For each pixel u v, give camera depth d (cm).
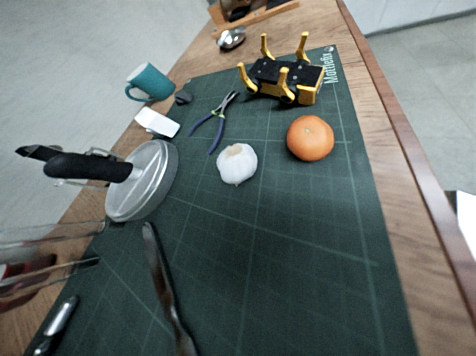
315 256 10.6
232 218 14.5
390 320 7.8
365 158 12.9
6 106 23.0
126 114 39.5
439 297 7.7
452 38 102.4
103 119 34.8
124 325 12.6
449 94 83.2
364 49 21.0
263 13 42.8
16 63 24.1
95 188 24.8
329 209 11.9
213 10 50.5
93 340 12.8
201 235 14.7
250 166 13.7
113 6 37.9
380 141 13.5
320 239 11.0
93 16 34.0
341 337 8.1
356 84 18.1
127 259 16.3
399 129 13.4
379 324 7.8
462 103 78.1
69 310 14.7
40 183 25.6
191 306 11.6
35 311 17.4
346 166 13.2
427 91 89.2
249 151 15.0
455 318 7.2
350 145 14.1
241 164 13.3
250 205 14.6
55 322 13.9
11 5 23.9
